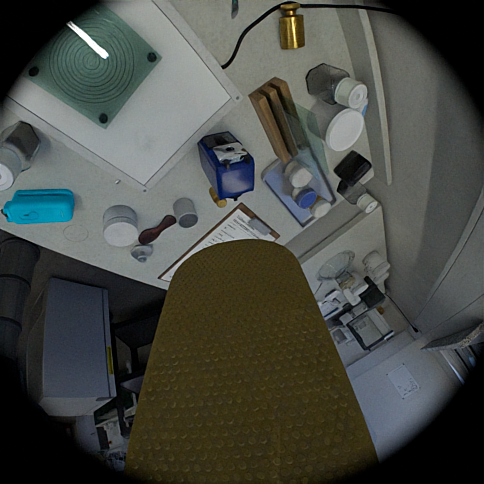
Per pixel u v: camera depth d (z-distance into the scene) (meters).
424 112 0.398
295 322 0.124
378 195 0.891
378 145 0.567
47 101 0.255
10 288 0.683
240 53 0.352
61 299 1.525
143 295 2.158
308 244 0.972
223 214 0.583
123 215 0.434
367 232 0.979
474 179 0.386
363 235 0.983
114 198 0.441
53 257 1.492
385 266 1.093
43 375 1.118
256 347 0.115
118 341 2.566
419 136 0.459
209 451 0.078
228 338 0.122
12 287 0.691
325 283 1.195
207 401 0.095
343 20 0.351
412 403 2.021
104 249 0.514
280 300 0.139
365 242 1.043
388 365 2.304
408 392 2.088
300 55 0.387
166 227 0.534
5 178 0.241
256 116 0.440
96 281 1.803
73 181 0.387
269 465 0.072
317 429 0.079
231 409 0.091
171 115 0.333
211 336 0.124
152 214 0.502
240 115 0.426
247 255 0.182
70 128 0.289
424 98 0.373
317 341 0.112
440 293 0.814
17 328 0.643
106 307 1.770
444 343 0.978
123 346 2.690
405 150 0.541
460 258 0.533
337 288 1.331
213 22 0.308
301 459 0.071
